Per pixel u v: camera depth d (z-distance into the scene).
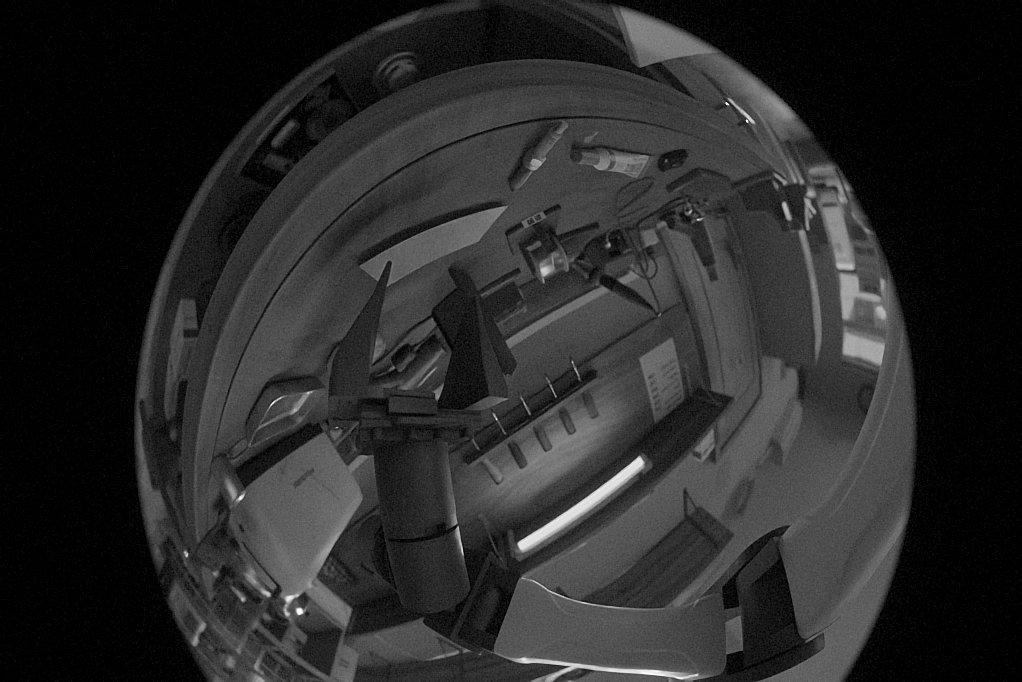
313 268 0.074
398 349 0.404
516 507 0.803
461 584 0.128
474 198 0.124
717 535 0.886
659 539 1.122
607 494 0.687
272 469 0.178
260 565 0.123
